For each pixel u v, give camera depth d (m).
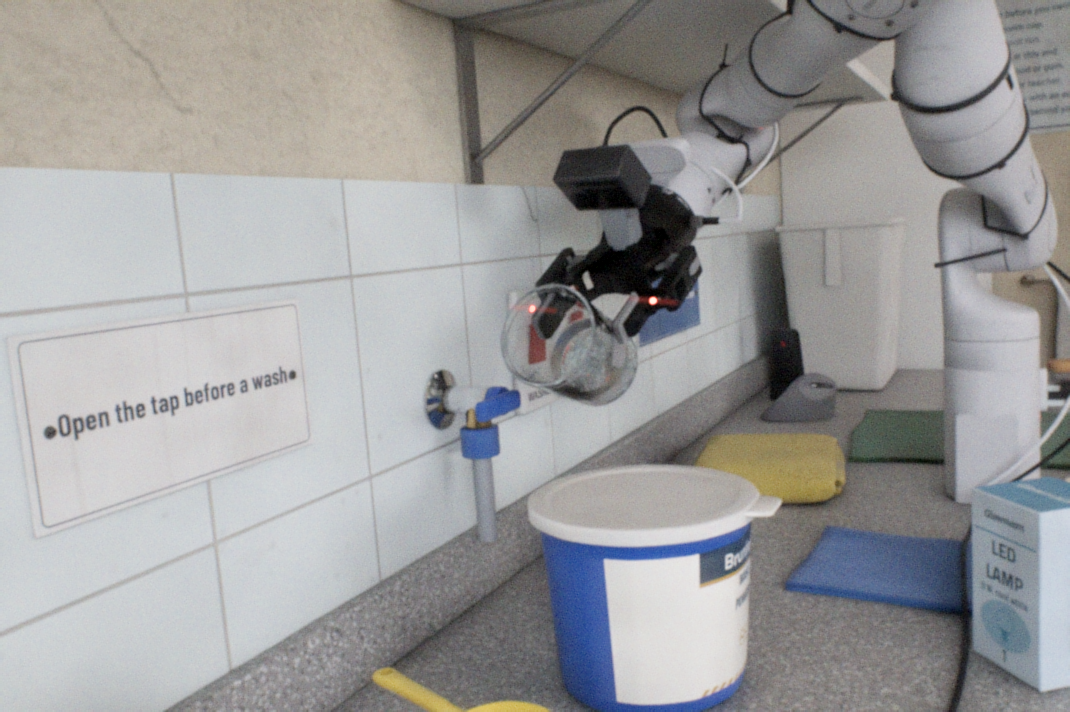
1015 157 0.793
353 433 0.661
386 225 0.698
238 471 0.563
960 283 0.938
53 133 0.458
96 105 0.479
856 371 1.601
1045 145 3.102
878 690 0.594
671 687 0.571
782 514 0.963
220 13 0.555
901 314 1.819
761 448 1.098
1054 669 0.577
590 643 0.582
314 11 0.630
